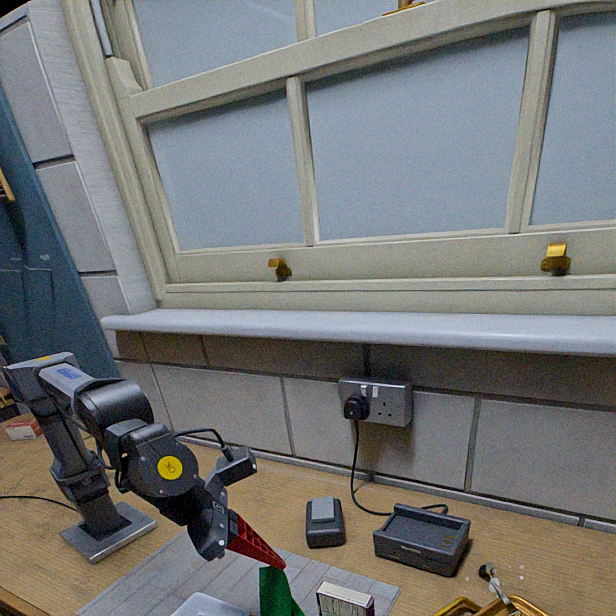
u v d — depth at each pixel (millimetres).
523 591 705
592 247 669
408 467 954
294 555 826
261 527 913
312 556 822
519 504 874
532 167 655
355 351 854
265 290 970
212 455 1212
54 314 1240
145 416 459
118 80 884
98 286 1107
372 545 833
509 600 665
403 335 741
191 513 486
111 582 812
